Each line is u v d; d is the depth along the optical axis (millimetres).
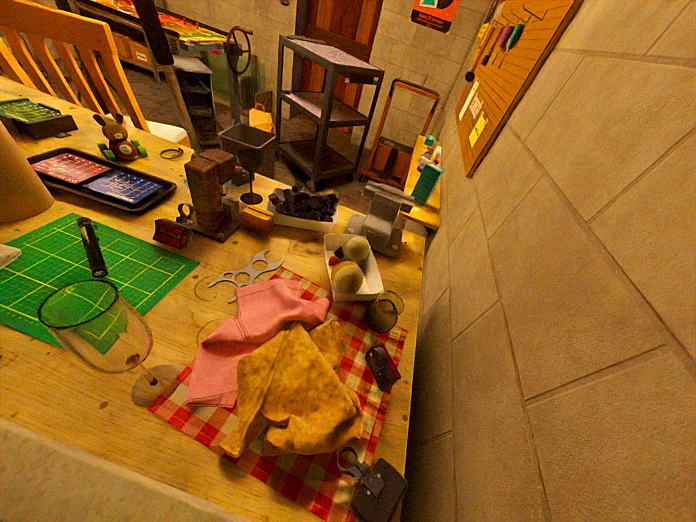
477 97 1333
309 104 2172
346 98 3482
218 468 327
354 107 3528
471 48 2524
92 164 631
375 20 2893
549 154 545
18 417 313
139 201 607
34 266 441
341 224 750
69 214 532
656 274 271
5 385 330
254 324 456
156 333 419
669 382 230
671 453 212
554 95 616
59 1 1763
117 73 1079
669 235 273
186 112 459
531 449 334
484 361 498
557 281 396
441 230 1138
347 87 3394
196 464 324
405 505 581
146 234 550
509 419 387
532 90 751
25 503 169
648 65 381
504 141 813
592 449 268
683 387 220
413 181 1461
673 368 231
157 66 3311
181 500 187
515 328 448
